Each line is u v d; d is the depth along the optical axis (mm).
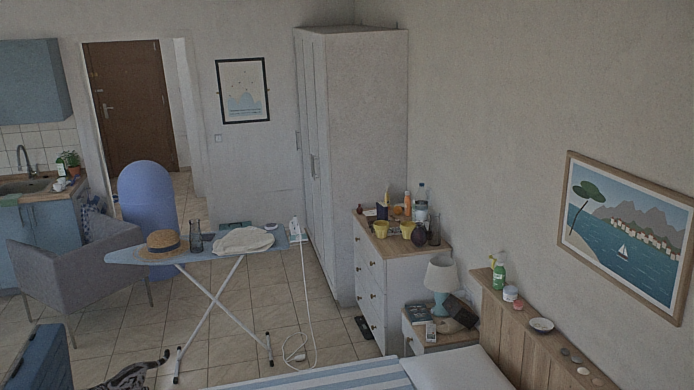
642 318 1736
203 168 5090
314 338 3810
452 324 2959
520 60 2272
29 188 4710
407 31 3559
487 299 2711
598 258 1901
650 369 1728
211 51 4770
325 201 4108
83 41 4514
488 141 2628
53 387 2053
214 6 4655
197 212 6298
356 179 3833
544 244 2246
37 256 3660
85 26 4490
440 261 3141
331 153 3725
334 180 3798
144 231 4546
